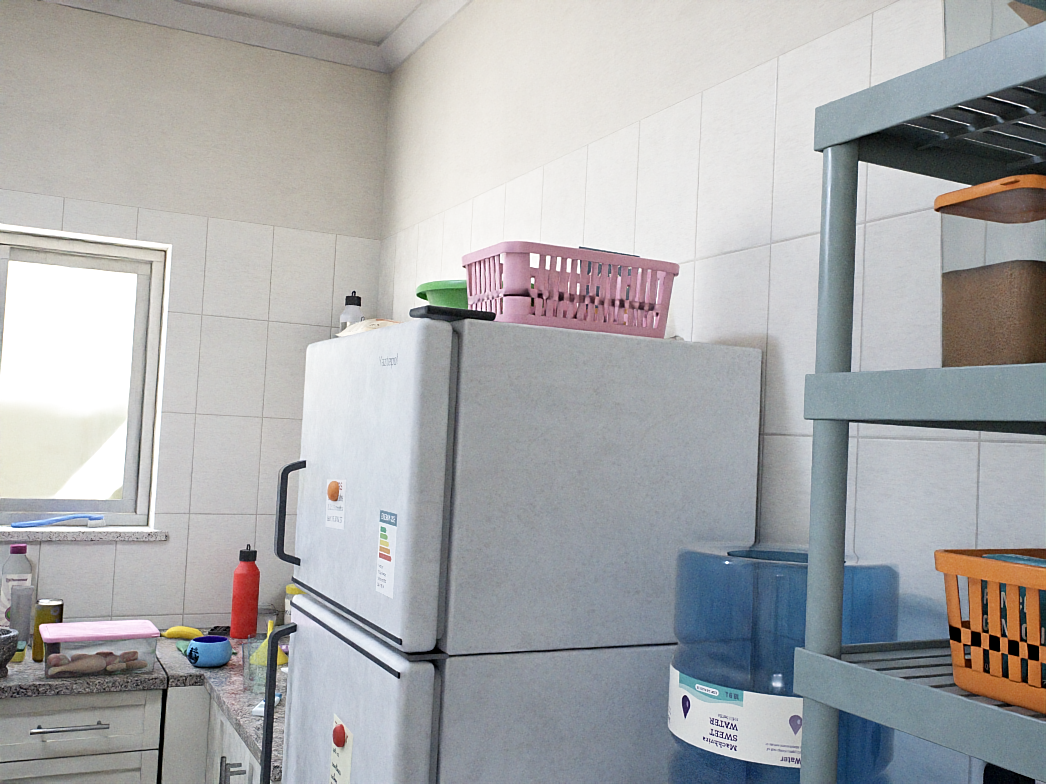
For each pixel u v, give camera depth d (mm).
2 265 2997
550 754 1395
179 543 3075
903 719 823
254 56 3200
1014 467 1202
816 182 1534
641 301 1528
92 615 2965
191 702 2517
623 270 1511
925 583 1307
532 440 1391
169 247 3120
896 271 1383
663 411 1487
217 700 2359
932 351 1320
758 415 1564
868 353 1419
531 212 2388
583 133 2188
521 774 1375
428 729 1319
